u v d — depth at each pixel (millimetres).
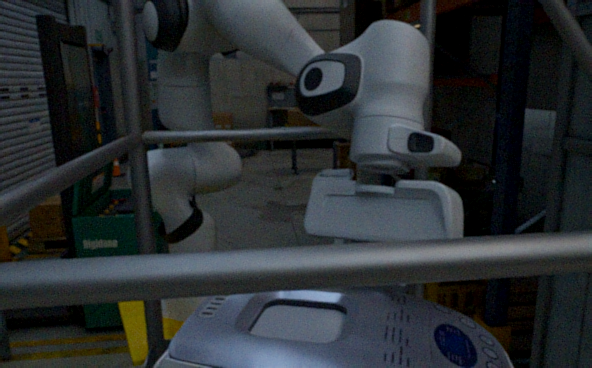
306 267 233
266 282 232
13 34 5154
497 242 246
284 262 233
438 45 3900
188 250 1072
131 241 2959
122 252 2969
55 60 2767
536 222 2234
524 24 1989
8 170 4922
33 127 5524
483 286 2911
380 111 571
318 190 633
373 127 571
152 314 881
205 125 1022
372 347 484
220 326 528
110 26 9129
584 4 1560
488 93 4599
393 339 501
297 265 233
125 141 718
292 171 8358
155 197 1021
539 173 3845
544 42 3707
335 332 545
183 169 1027
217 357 481
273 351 483
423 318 556
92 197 3178
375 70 583
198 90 987
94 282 223
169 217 1052
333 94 602
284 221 5430
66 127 2872
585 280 1626
